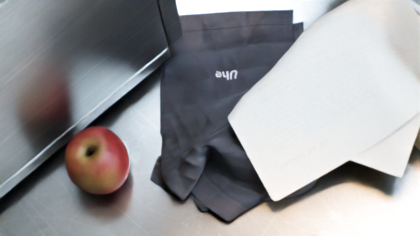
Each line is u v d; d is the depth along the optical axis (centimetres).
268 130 85.5
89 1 78.0
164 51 92.7
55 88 83.1
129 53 88.1
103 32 82.6
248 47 95.0
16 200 90.3
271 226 86.7
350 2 90.3
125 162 86.7
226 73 94.2
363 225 85.8
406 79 85.7
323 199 87.4
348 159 85.2
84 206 89.3
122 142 87.9
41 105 83.3
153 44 90.1
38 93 81.6
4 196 90.6
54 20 76.2
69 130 89.7
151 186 89.7
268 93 85.8
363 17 88.6
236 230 86.8
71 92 85.4
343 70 86.0
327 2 97.4
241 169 86.5
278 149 85.6
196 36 96.6
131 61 89.3
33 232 88.6
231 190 87.8
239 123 85.4
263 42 94.8
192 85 94.0
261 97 85.8
